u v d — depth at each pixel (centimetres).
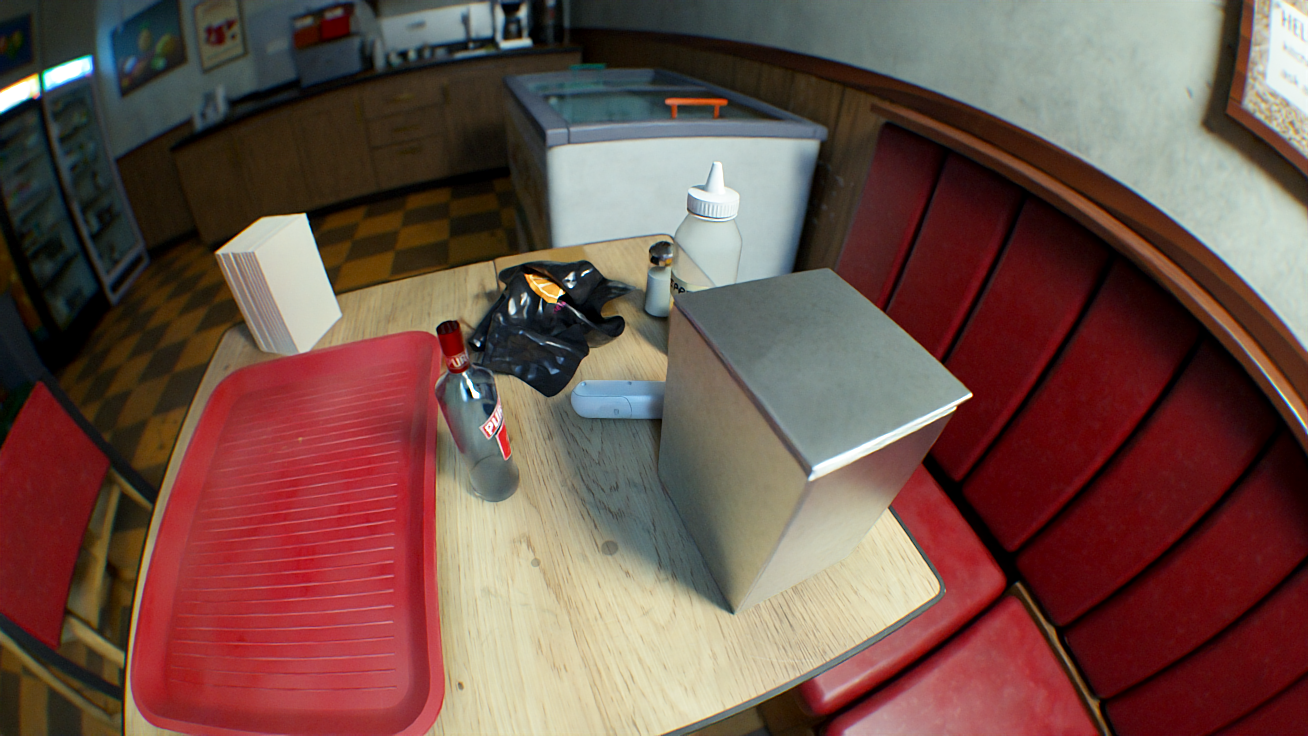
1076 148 43.6
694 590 30.4
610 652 27.0
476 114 257.1
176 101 185.7
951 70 59.3
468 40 255.2
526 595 29.5
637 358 47.7
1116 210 40.5
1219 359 25.3
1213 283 28.0
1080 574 45.6
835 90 88.2
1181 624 27.7
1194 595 26.7
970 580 58.0
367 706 22.0
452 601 28.6
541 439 39.5
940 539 63.6
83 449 36.1
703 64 136.9
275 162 218.5
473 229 237.1
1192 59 19.1
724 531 27.1
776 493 20.3
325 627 25.3
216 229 223.2
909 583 30.3
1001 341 57.8
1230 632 19.5
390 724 20.8
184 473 30.7
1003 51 48.1
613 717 23.9
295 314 43.8
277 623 24.6
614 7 195.1
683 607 29.4
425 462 34.6
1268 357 20.8
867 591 30.0
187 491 30.1
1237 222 22.0
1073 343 46.3
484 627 27.5
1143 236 37.4
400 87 225.0
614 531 33.5
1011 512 58.5
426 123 247.6
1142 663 32.3
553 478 36.7
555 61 250.2
